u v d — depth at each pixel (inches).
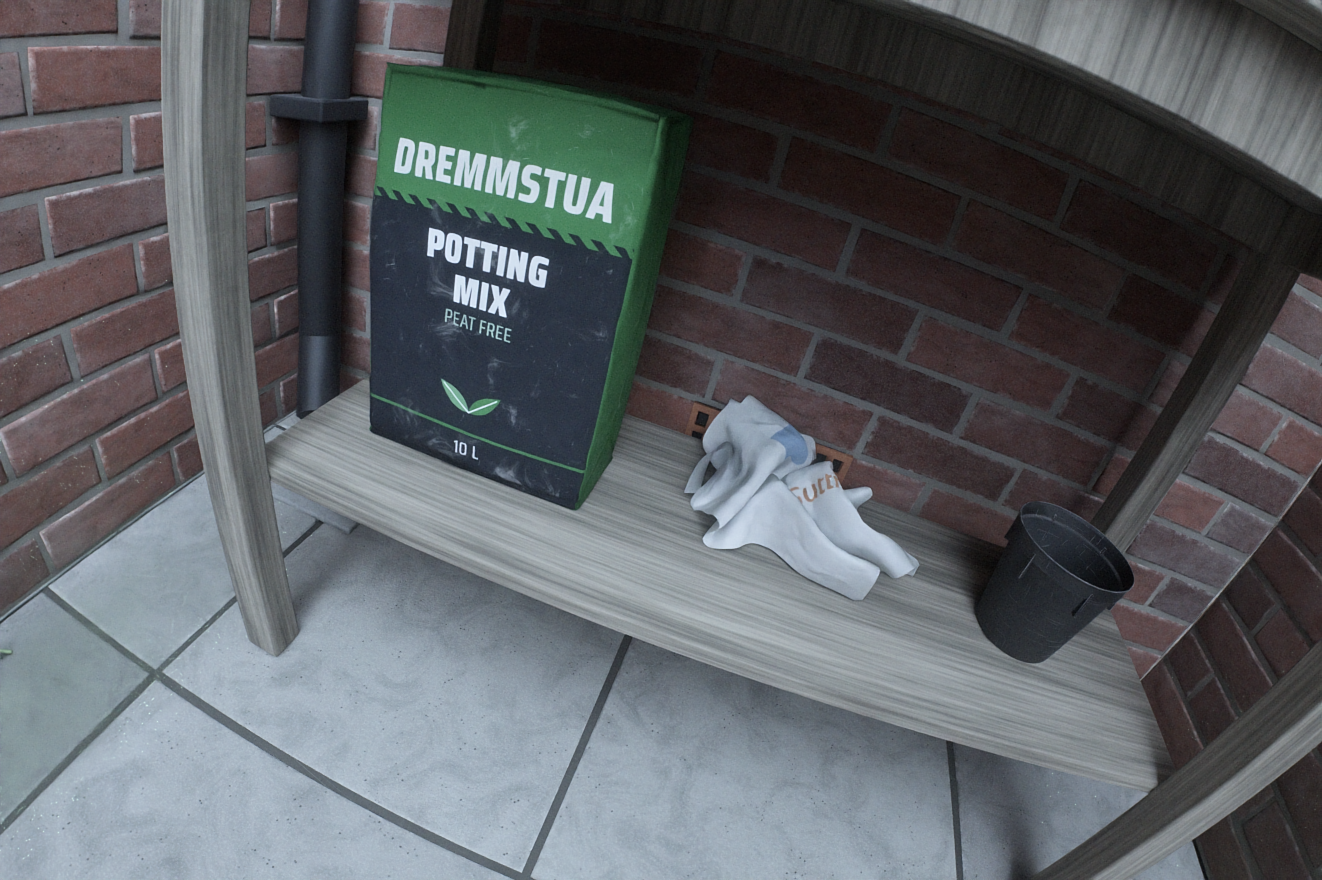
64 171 18.30
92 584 23.92
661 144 16.08
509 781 22.77
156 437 28.07
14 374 19.04
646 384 34.51
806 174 26.76
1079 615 18.86
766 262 29.37
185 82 12.20
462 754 23.24
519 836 20.93
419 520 20.58
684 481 26.18
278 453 21.54
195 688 21.86
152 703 20.60
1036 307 26.43
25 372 19.54
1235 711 25.49
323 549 30.38
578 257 17.94
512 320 19.51
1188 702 29.35
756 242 29.03
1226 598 29.20
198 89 12.25
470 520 21.21
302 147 28.78
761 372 32.26
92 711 19.29
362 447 23.09
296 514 31.83
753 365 32.25
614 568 20.91
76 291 20.88
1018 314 26.95
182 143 13.09
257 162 28.43
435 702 24.93
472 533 20.70
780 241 28.68
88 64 17.25
